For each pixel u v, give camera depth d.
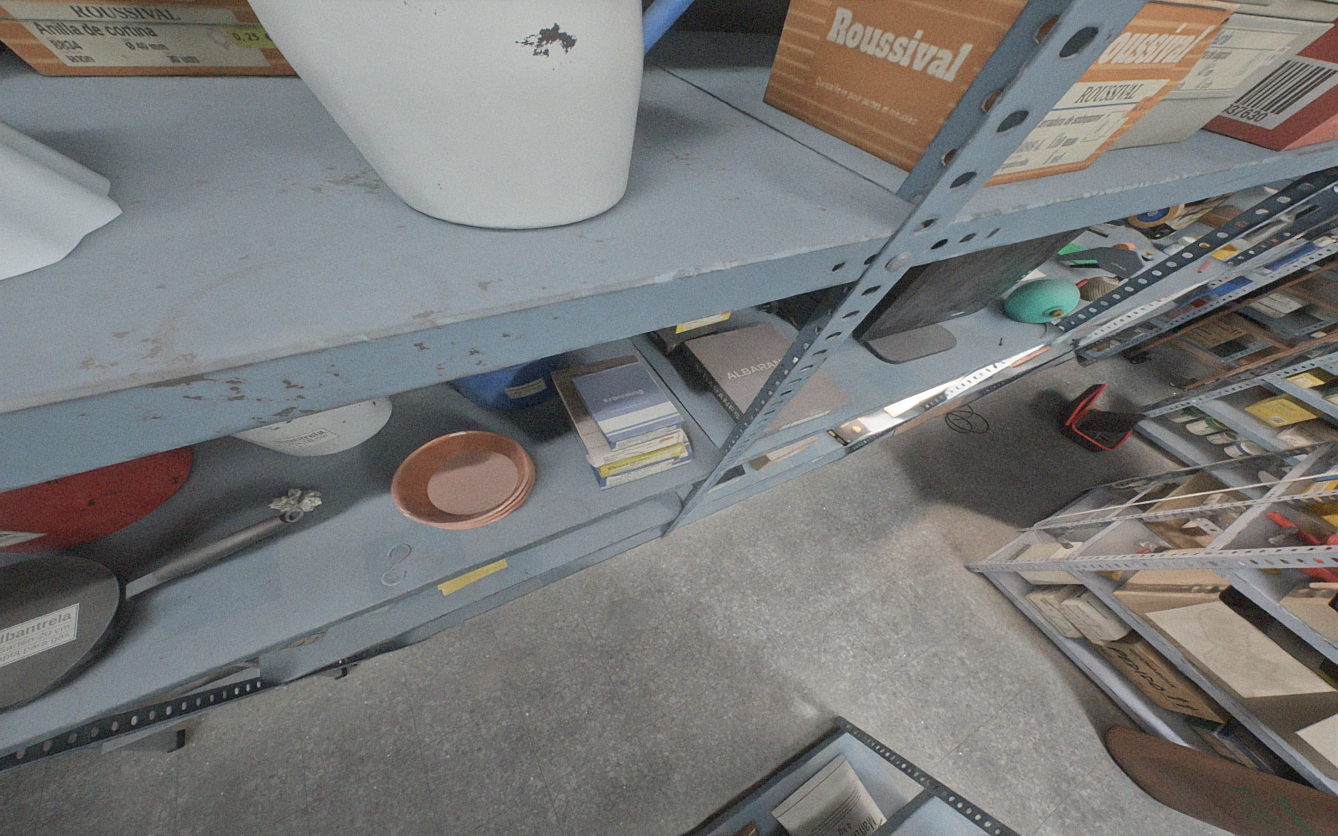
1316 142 0.381
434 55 0.097
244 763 1.143
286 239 0.140
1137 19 0.162
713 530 1.704
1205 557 0.993
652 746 1.252
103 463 0.117
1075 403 2.102
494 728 1.242
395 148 0.123
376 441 0.596
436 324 0.123
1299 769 1.034
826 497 1.855
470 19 0.093
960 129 0.176
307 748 1.174
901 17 0.203
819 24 0.237
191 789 1.102
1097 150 0.253
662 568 1.587
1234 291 1.969
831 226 0.184
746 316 0.866
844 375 0.782
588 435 0.451
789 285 0.191
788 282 0.188
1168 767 1.206
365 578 0.482
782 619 1.514
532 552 0.979
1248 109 0.357
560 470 0.596
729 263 0.158
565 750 1.226
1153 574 1.256
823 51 0.243
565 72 0.109
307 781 1.133
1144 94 0.218
